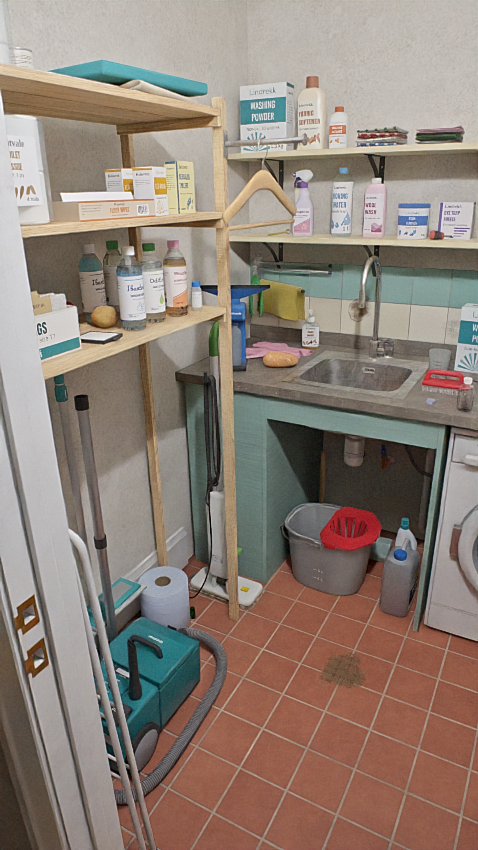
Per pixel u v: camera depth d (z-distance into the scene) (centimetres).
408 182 219.1
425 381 196.1
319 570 231.8
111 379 191.9
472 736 171.6
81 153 162.8
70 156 159.5
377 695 187.1
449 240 202.0
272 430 220.4
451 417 176.9
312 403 201.4
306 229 229.1
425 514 260.1
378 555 254.4
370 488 275.0
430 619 212.8
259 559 240.0
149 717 165.1
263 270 261.2
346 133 210.0
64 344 125.3
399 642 209.2
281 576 247.1
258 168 246.2
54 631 86.2
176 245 155.9
